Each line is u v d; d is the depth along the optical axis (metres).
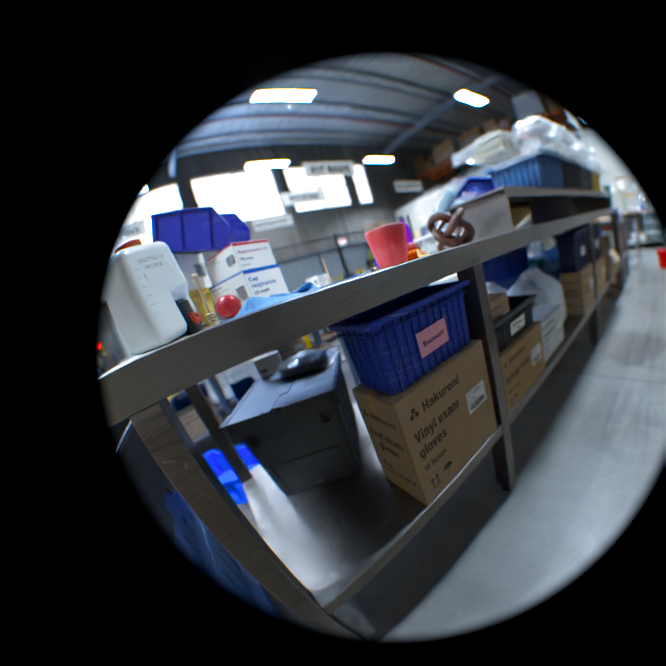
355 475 0.919
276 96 3.754
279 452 0.829
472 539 0.934
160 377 0.320
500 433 0.947
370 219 10.385
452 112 8.930
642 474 0.889
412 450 0.659
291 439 0.822
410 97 7.366
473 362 0.807
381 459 0.821
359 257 5.930
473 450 0.843
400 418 0.625
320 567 0.614
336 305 0.487
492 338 0.860
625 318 2.253
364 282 0.523
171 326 0.382
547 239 5.254
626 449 1.043
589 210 1.933
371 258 3.871
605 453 1.075
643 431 1.086
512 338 0.997
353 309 0.510
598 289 1.917
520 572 0.759
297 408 0.770
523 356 1.036
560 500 0.958
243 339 0.390
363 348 0.630
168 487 0.598
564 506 0.927
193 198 6.515
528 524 0.915
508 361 0.955
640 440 1.049
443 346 0.743
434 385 0.697
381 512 0.740
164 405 0.342
